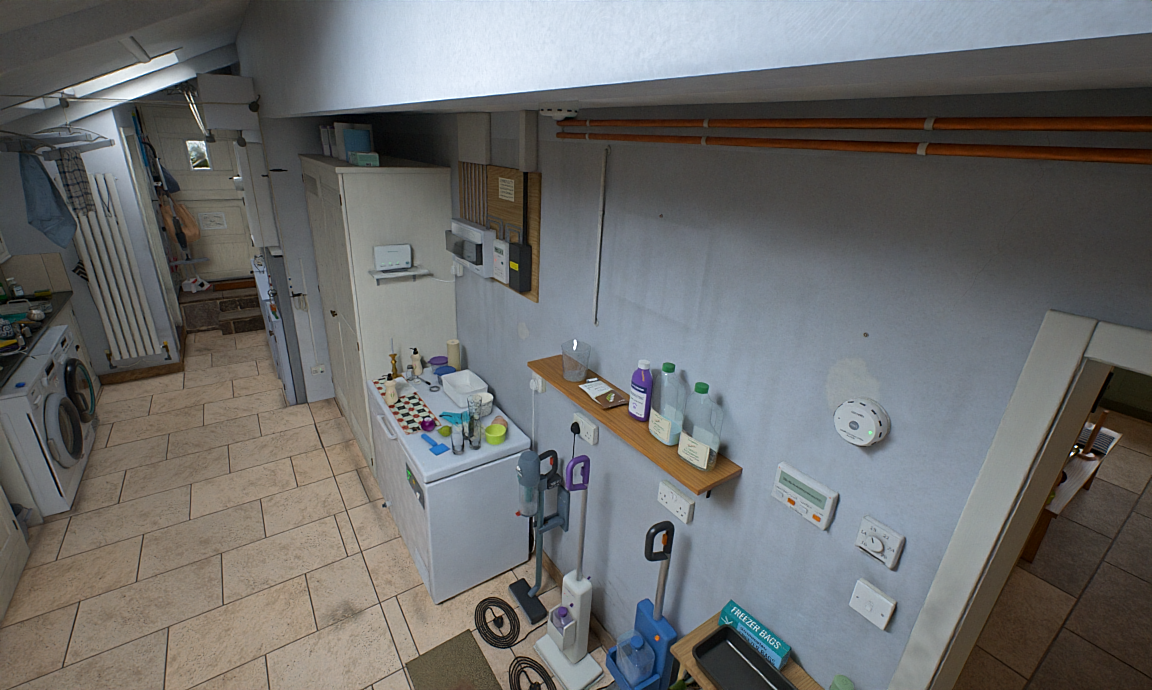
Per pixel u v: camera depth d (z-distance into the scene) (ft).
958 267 3.192
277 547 9.438
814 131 3.800
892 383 3.645
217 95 11.104
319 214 11.274
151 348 14.979
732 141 4.272
